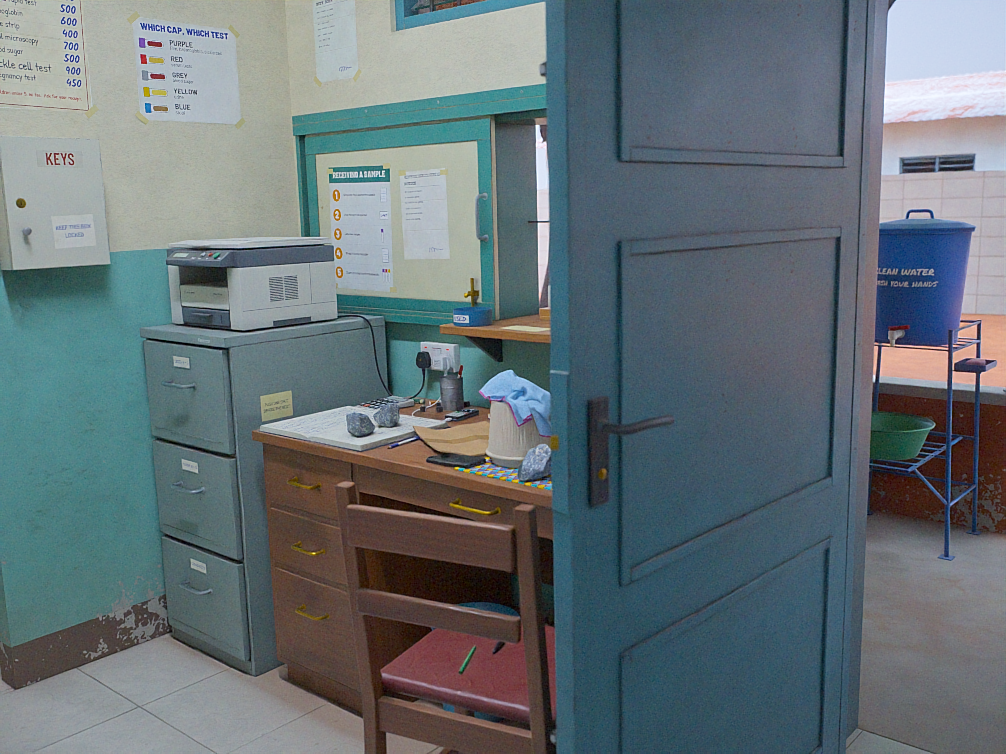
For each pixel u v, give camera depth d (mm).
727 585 1852
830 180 1986
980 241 11292
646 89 1509
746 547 1890
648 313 1574
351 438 2521
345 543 1777
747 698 1957
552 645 2005
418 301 3057
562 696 1551
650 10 1496
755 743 2003
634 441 1583
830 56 1931
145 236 3019
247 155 3268
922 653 2936
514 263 2916
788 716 2102
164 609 3194
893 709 2618
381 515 1704
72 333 2874
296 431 2618
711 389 1737
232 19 3176
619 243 1496
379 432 2581
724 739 1906
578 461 1479
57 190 2720
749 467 1866
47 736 2586
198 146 3127
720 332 1740
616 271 1502
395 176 3048
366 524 1722
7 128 2681
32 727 2633
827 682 2212
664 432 1643
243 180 3265
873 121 2218
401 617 1741
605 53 1429
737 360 1792
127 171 2955
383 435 2546
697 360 1694
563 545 1503
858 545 2405
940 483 4092
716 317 1725
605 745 1613
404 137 2991
